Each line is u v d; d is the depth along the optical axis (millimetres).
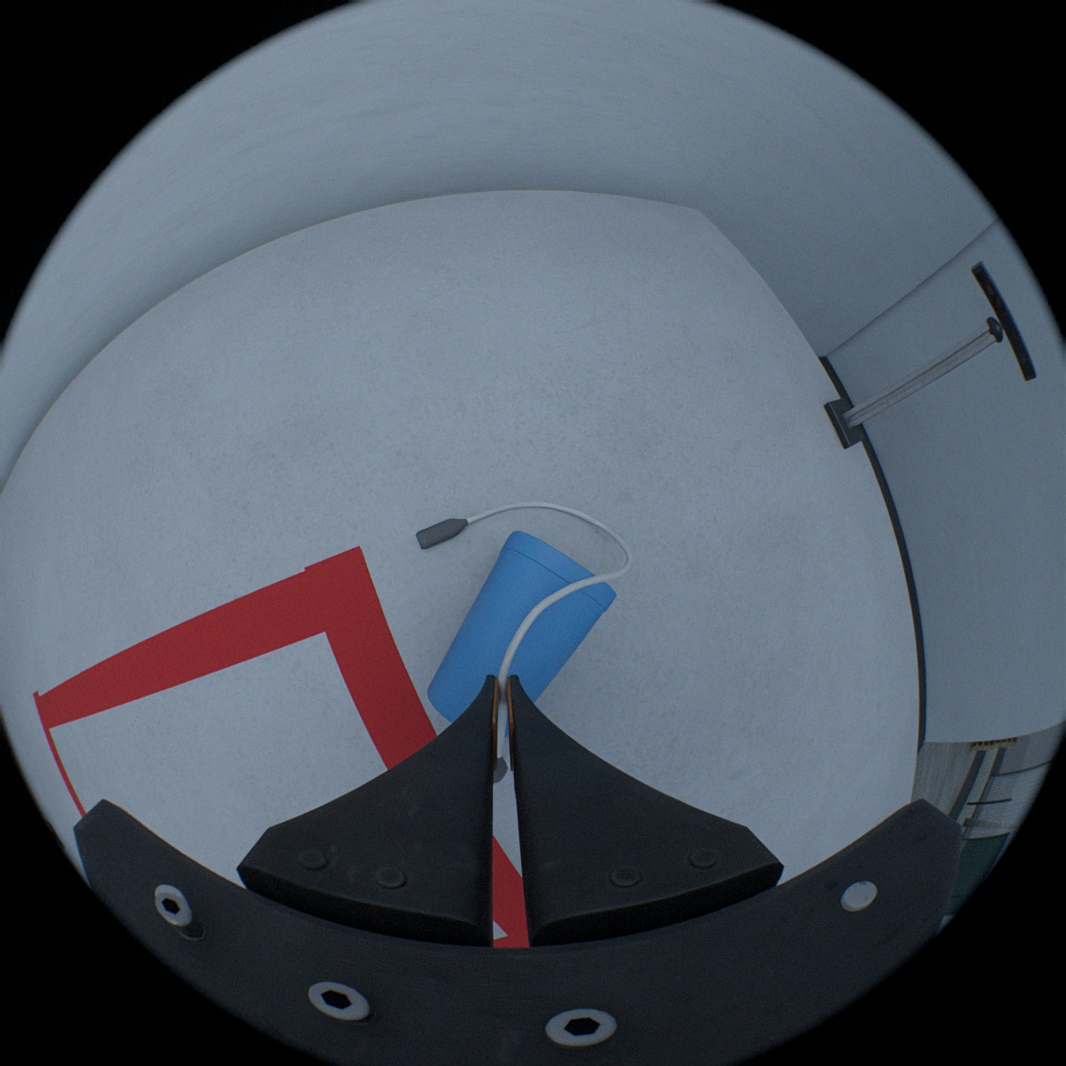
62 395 154
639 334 316
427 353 266
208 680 184
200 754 168
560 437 274
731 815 242
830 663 295
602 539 265
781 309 402
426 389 260
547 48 131
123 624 167
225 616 198
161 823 130
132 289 181
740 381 335
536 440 270
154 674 170
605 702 242
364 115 178
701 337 336
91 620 153
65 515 153
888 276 777
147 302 222
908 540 1543
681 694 255
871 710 302
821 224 520
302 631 210
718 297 365
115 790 115
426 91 174
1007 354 424
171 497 200
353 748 202
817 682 287
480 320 283
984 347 121
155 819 129
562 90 212
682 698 254
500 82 185
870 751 293
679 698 254
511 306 292
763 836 243
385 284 273
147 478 195
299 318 250
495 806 212
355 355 254
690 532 282
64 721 102
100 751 122
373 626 221
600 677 245
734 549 289
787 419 343
